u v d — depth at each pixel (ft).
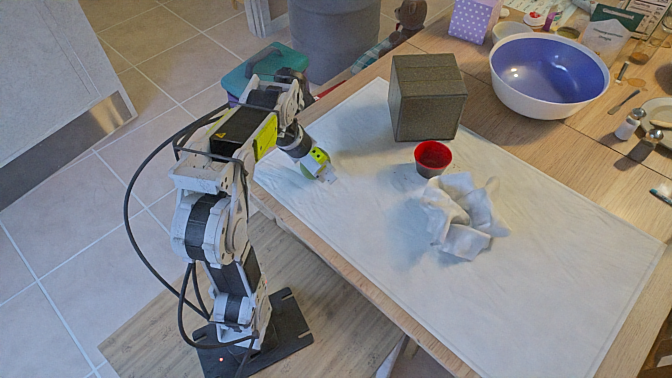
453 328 2.502
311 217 2.982
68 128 6.172
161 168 6.464
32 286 5.305
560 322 2.521
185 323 2.760
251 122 1.956
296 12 6.595
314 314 2.792
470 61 4.059
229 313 2.212
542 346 2.437
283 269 2.991
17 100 5.430
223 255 1.686
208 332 2.691
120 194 6.168
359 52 7.016
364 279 2.699
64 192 6.195
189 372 2.577
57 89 5.795
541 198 3.072
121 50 8.298
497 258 2.780
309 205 3.044
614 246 2.830
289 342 2.651
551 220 2.957
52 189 6.230
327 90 5.243
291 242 3.123
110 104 6.575
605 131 3.484
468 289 2.650
